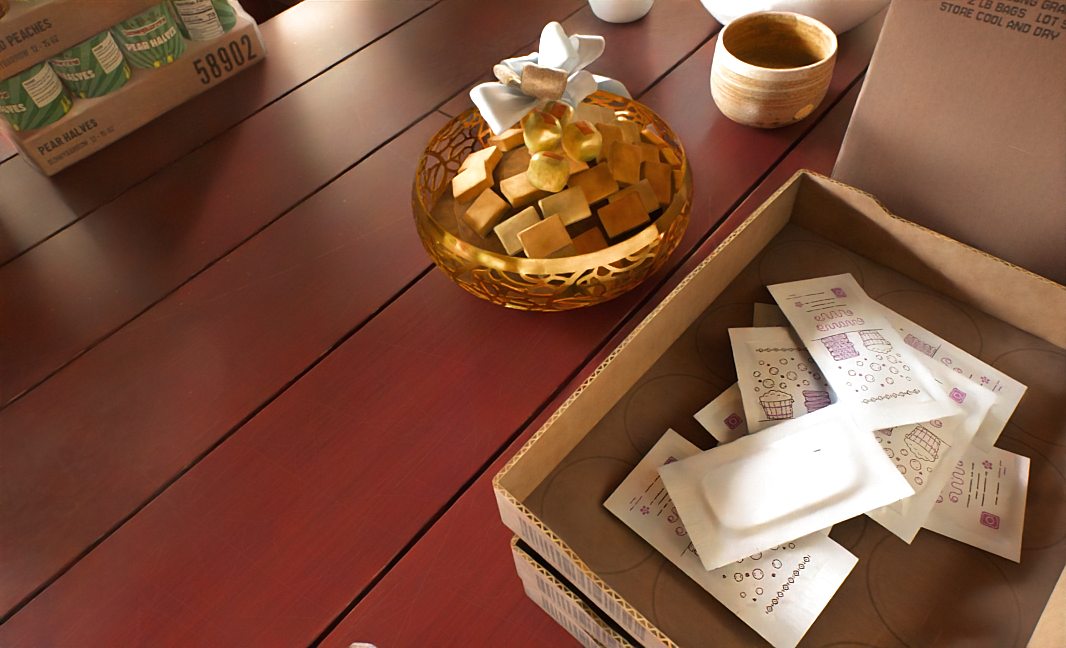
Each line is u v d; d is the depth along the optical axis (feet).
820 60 2.354
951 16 1.585
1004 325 1.432
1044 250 1.775
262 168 2.553
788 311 1.411
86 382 1.998
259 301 2.135
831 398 1.297
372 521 1.651
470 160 2.059
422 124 2.633
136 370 2.008
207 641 1.513
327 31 3.147
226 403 1.906
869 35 2.729
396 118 2.673
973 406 1.270
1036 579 1.123
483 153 2.041
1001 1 1.501
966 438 1.232
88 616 1.571
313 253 2.246
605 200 1.917
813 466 1.198
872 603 1.123
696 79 2.652
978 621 1.092
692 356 1.455
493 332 1.975
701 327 1.500
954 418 1.254
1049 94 1.545
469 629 1.478
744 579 1.128
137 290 2.214
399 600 1.530
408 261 2.183
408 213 2.325
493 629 1.474
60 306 2.201
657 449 1.294
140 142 2.731
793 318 1.398
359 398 1.875
